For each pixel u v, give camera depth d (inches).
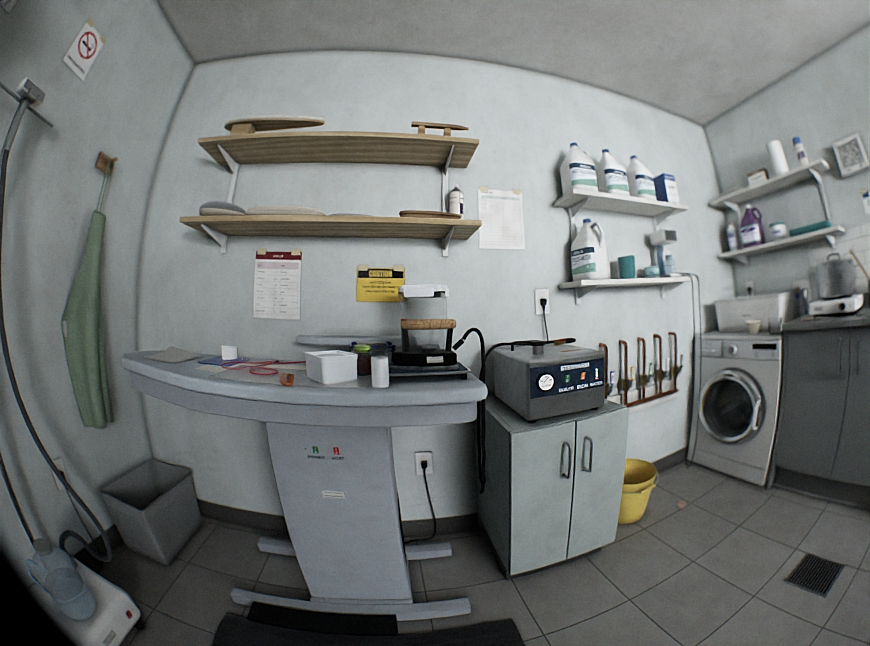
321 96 52.08
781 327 40.79
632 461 50.94
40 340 12.07
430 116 56.95
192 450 34.65
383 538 26.79
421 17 48.82
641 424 57.59
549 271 57.62
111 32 17.74
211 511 32.44
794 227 53.55
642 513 41.84
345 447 28.29
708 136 79.56
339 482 27.21
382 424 27.19
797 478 30.38
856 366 24.01
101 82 20.00
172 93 40.26
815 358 33.33
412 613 22.50
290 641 13.24
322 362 27.95
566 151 63.46
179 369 23.61
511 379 41.31
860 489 15.82
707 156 78.62
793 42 37.47
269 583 22.47
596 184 55.53
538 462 33.27
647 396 58.48
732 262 73.61
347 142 44.67
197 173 43.38
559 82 66.98
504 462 34.49
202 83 45.34
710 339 59.06
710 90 63.55
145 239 38.38
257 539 31.55
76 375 17.84
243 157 43.91
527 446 33.33
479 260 54.59
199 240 42.10
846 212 38.64
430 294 39.91
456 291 52.68
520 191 58.90
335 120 52.09
